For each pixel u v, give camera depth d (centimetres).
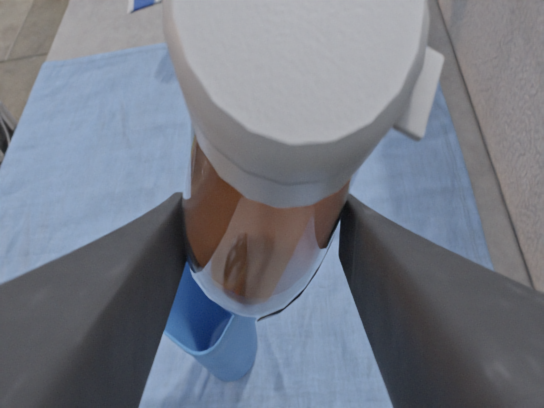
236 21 5.1
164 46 57.6
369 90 5.1
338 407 31.5
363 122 5.0
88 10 65.6
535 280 33.9
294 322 35.4
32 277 6.5
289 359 34.0
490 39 39.1
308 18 5.2
